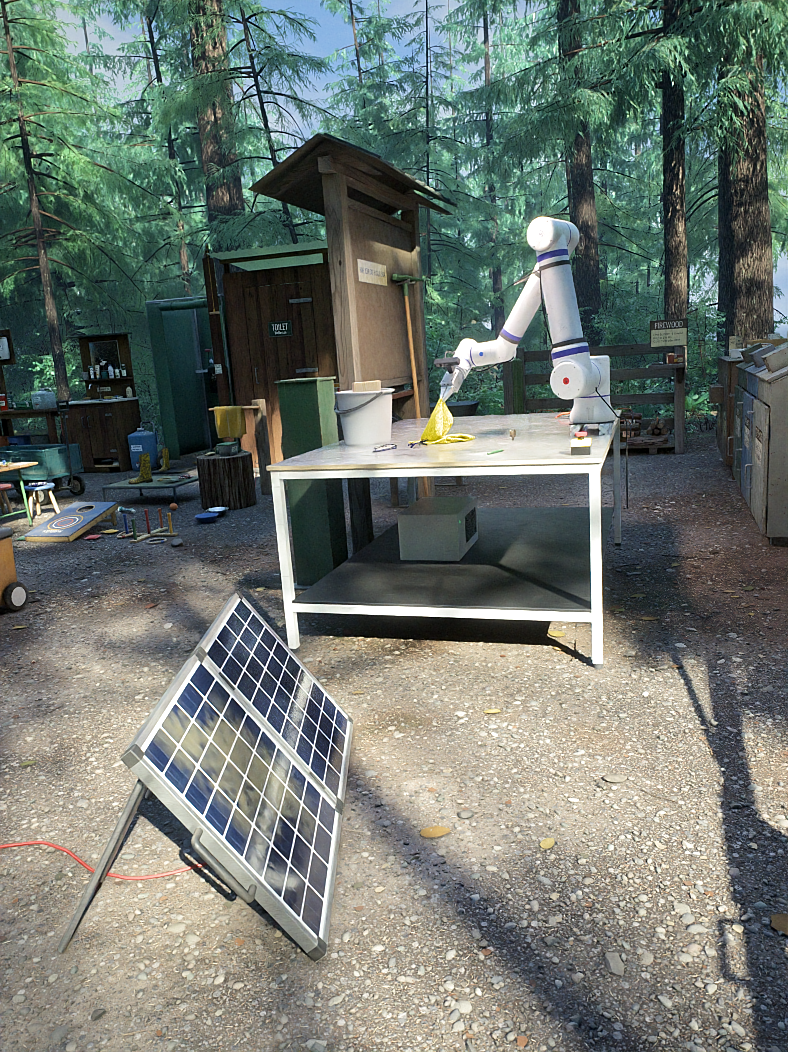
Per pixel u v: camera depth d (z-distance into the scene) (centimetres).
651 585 392.2
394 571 363.5
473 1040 142.7
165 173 1699.8
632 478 687.5
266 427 722.5
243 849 162.8
